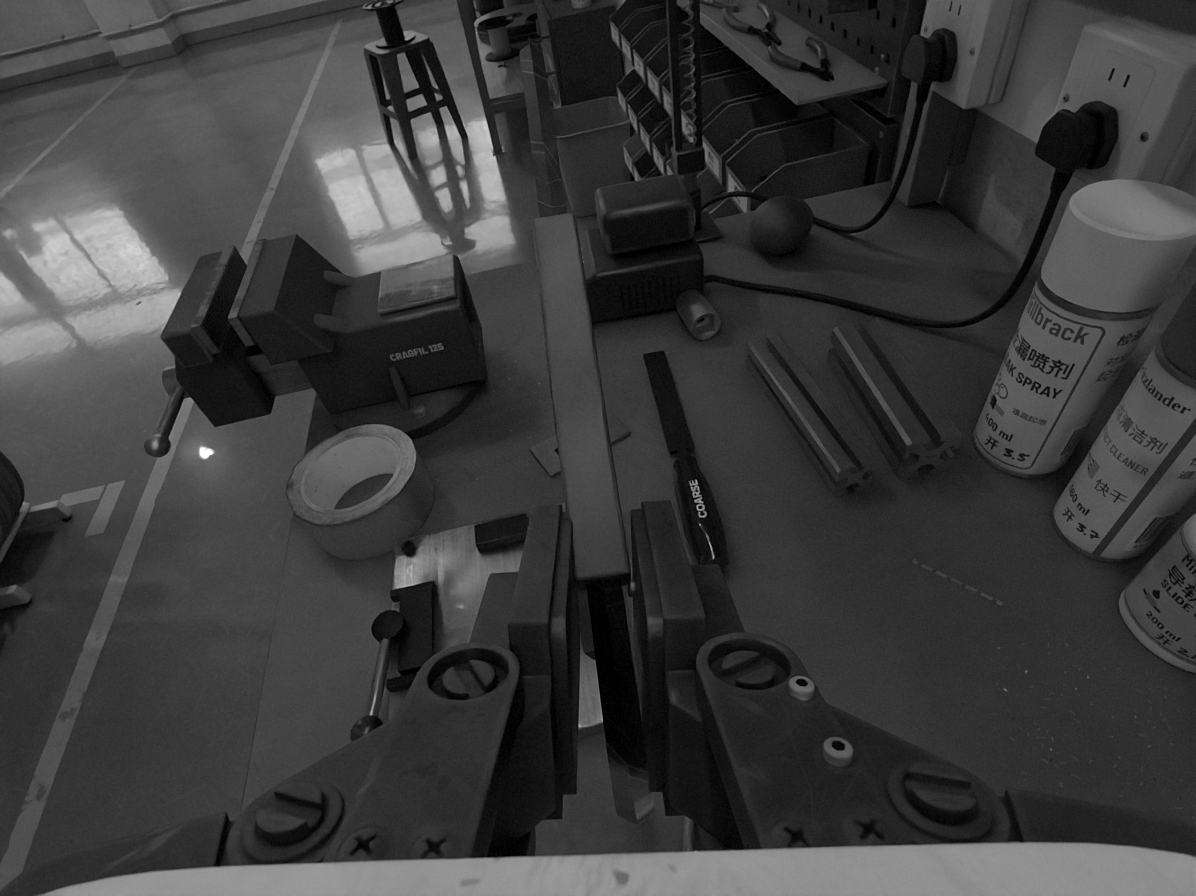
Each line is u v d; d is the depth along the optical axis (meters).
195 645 1.438
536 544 0.099
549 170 0.144
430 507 0.523
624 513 0.496
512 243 2.449
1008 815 0.063
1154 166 0.386
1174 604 0.344
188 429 1.971
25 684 1.432
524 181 2.801
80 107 4.899
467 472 0.549
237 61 5.101
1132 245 0.329
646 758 0.095
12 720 1.374
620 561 0.106
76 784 1.257
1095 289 0.353
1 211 3.575
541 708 0.076
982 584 0.415
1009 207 0.651
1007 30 0.489
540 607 0.082
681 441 0.524
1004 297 0.511
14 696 1.414
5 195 3.754
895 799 0.061
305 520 0.473
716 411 0.555
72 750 1.307
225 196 3.200
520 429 0.575
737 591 0.437
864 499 0.472
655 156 1.363
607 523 0.109
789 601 0.427
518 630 0.079
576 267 0.131
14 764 1.304
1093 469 0.387
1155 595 0.355
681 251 0.619
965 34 0.506
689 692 0.077
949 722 0.363
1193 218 0.327
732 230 0.748
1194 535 0.326
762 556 0.453
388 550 0.501
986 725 0.359
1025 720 0.357
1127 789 0.328
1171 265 0.334
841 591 0.426
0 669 1.469
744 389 0.568
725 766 0.062
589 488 0.112
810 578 0.436
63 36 5.589
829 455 0.467
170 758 1.267
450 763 0.061
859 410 0.525
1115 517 0.385
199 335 0.489
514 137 3.155
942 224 0.696
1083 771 0.336
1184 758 0.333
